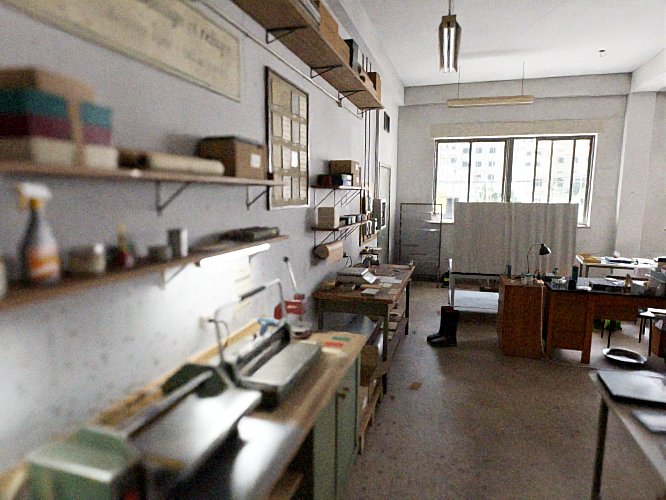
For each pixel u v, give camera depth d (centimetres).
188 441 112.7
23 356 121.3
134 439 113.4
